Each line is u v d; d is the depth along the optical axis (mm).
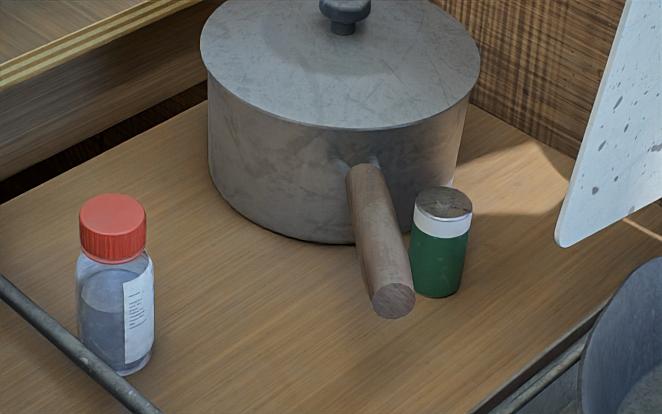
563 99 1132
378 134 894
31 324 838
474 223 979
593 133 678
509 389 745
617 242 977
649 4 659
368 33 943
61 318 874
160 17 1056
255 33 938
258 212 944
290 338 879
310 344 876
